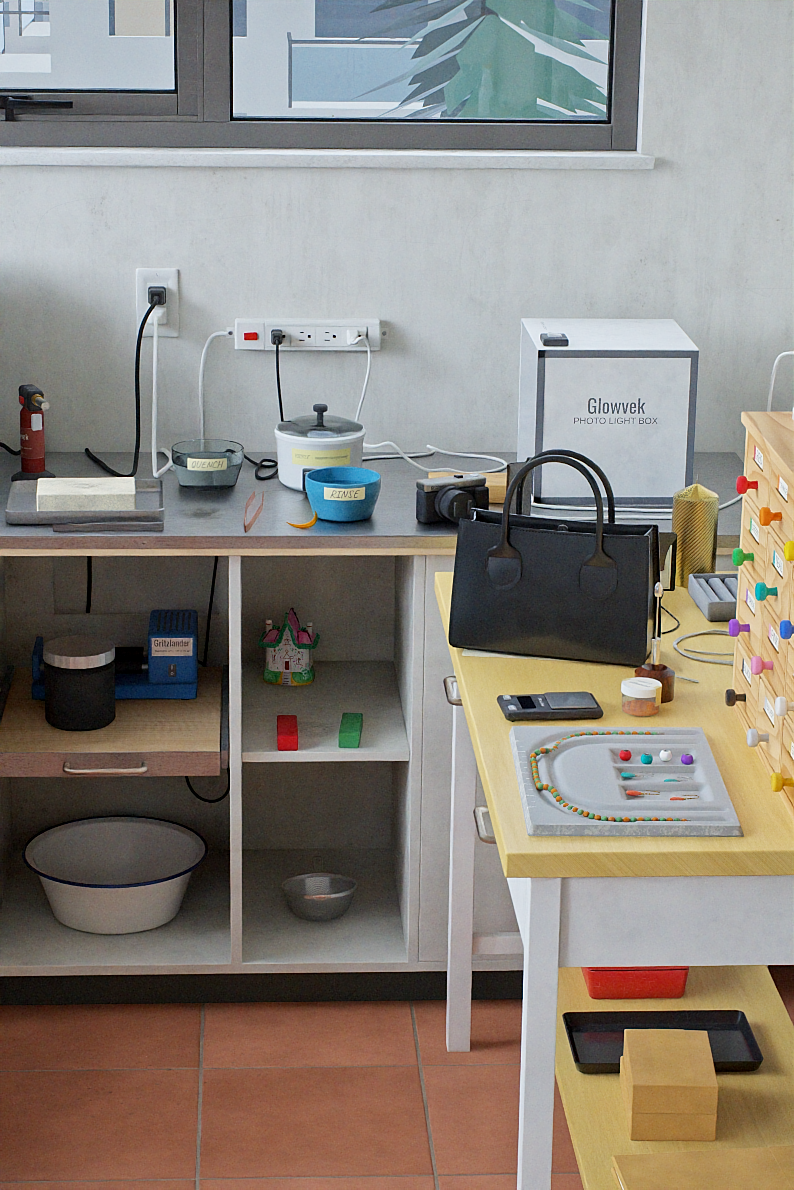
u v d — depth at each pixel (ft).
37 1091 12.808
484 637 11.455
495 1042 13.386
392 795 14.951
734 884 9.495
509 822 9.590
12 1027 13.472
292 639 14.259
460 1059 13.199
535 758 10.111
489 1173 12.108
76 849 14.457
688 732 10.455
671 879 9.475
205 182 14.089
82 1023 13.527
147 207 14.110
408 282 14.309
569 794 9.784
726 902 9.514
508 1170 12.131
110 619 14.619
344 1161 12.190
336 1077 12.993
